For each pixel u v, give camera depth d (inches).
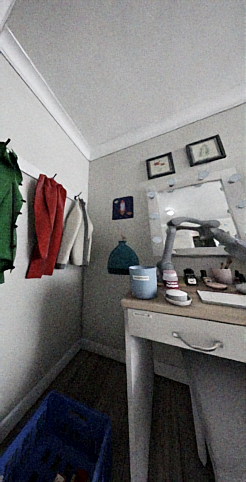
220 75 28.15
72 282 32.65
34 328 22.18
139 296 14.44
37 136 27.93
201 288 17.82
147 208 34.82
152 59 25.55
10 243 15.56
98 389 22.12
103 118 36.43
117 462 14.34
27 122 25.99
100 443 14.53
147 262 31.14
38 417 15.94
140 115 35.90
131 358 13.17
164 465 14.05
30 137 26.22
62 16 20.67
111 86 29.50
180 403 19.75
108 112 34.91
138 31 22.27
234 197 26.05
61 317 27.97
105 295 33.33
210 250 25.40
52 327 25.55
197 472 13.55
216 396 10.86
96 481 11.02
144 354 18.93
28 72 26.43
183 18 21.15
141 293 14.37
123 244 32.37
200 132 34.23
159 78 28.37
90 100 32.08
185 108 34.19
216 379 12.29
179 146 35.71
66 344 28.35
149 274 14.76
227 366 13.64
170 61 25.88
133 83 29.08
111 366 26.55
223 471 7.35
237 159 28.90
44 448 15.33
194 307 11.85
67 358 27.65
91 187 45.85
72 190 37.51
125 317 14.27
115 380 23.60
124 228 36.13
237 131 30.45
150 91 30.61
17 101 24.48
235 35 22.96
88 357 29.03
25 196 23.62
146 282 14.49
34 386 21.02
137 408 13.00
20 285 20.91
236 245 19.10
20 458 13.68
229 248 20.21
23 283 21.39
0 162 16.93
